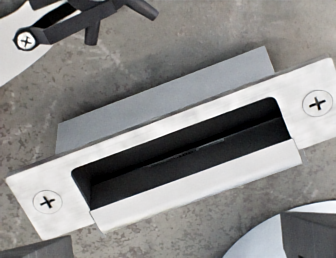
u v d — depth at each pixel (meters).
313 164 0.349
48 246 0.203
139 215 0.321
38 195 0.313
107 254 0.368
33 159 0.340
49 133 0.334
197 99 0.301
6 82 0.321
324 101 0.300
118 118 0.312
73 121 0.324
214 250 0.371
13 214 0.354
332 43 0.320
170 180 0.314
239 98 0.296
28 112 0.328
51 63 0.317
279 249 0.344
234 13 0.311
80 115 0.325
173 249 0.369
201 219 0.361
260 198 0.357
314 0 0.310
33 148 0.337
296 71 0.292
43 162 0.307
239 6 0.310
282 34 0.317
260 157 0.310
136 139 0.303
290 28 0.316
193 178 0.313
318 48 0.321
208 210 0.359
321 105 0.300
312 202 0.360
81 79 0.322
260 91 0.295
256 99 0.297
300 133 0.305
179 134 0.326
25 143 0.336
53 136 0.335
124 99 0.322
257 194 0.356
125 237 0.364
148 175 0.323
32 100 0.325
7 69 0.310
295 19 0.314
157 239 0.366
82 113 0.330
